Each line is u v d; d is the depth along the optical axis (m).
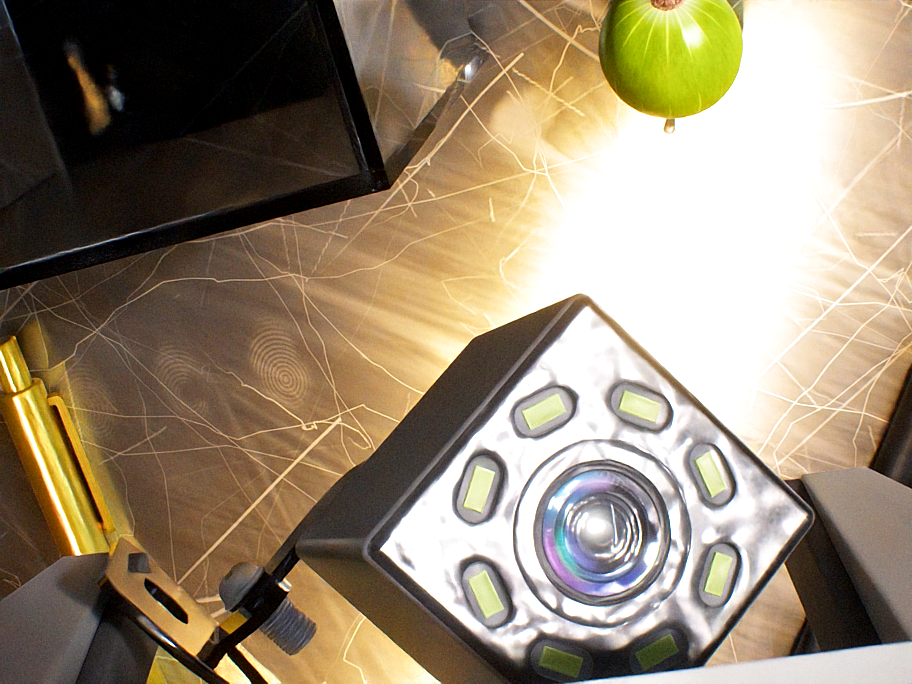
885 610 0.113
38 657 0.122
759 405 0.281
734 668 0.073
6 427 0.307
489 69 0.269
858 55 0.258
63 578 0.140
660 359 0.281
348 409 0.294
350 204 0.281
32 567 0.317
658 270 0.276
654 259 0.276
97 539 0.305
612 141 0.270
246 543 0.307
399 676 0.311
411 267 0.283
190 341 0.294
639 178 0.271
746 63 0.262
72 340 0.298
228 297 0.290
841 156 0.264
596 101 0.268
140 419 0.301
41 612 0.132
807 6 0.257
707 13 0.243
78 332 0.297
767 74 0.262
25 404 0.295
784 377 0.279
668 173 0.270
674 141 0.268
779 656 0.297
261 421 0.298
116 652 0.130
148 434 0.302
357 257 0.284
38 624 0.129
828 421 0.280
